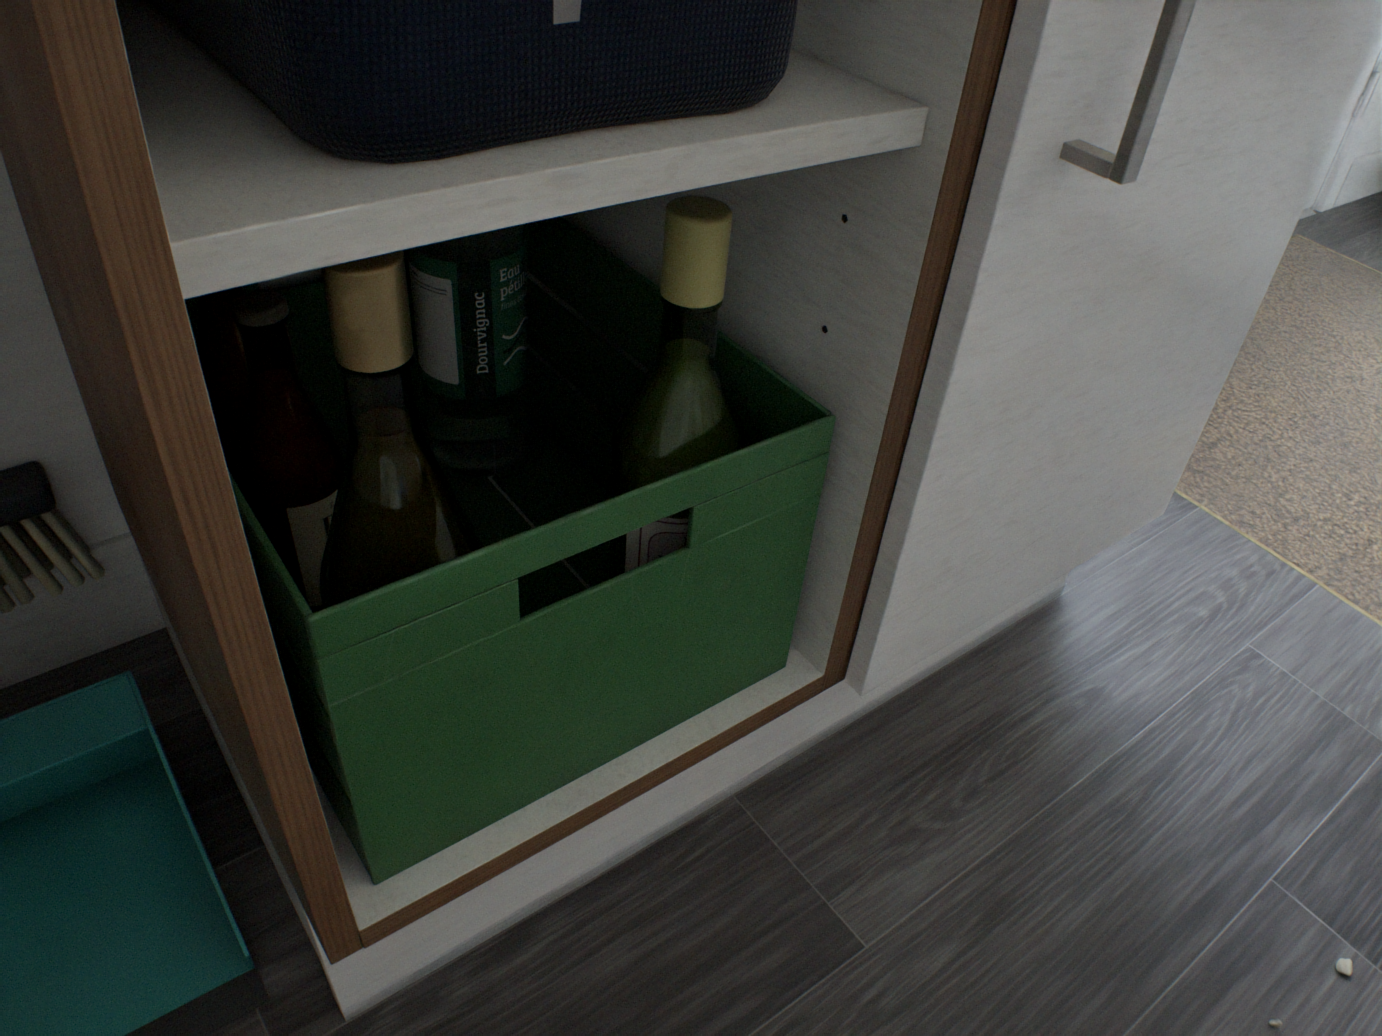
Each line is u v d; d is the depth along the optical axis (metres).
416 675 0.448
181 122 0.351
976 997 0.664
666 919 0.689
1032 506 0.672
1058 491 0.686
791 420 0.566
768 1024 0.639
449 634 0.447
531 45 0.328
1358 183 2.011
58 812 0.699
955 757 0.821
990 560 0.679
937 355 0.515
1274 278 1.665
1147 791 0.810
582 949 0.667
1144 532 1.078
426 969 0.639
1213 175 0.569
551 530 0.450
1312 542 1.094
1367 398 1.370
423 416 0.835
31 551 0.705
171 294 0.270
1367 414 1.334
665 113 0.383
